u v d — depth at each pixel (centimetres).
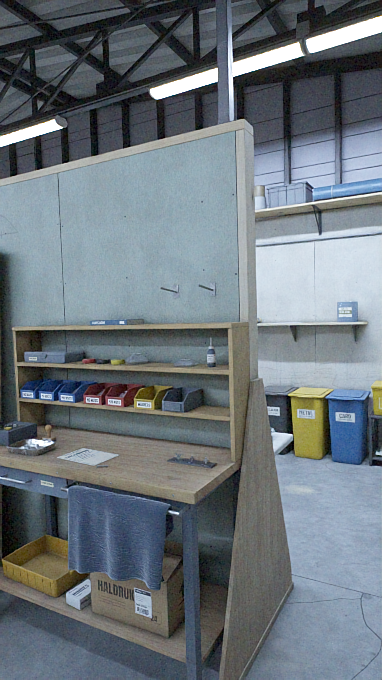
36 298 244.2
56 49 483.2
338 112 446.7
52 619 217.9
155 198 204.0
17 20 423.7
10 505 266.5
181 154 196.1
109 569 156.6
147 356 212.2
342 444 422.6
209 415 179.2
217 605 187.1
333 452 428.0
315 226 464.0
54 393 219.5
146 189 205.9
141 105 565.1
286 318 485.4
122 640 202.4
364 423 422.7
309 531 296.3
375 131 440.0
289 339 485.5
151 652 194.7
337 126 448.1
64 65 513.1
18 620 217.9
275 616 211.4
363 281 445.6
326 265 461.5
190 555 152.5
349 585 237.4
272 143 489.3
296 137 476.7
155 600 170.3
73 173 225.8
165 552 188.2
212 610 184.0
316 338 471.6
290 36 317.7
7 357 258.7
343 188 425.0
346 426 418.9
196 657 154.6
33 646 200.4
